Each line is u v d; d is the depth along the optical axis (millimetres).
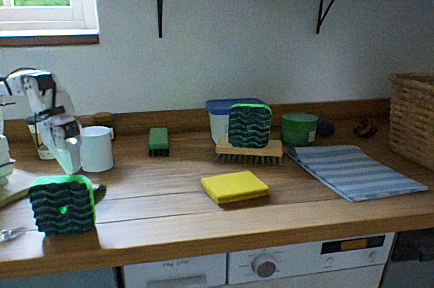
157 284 706
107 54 1044
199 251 629
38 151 956
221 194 716
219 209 709
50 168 905
